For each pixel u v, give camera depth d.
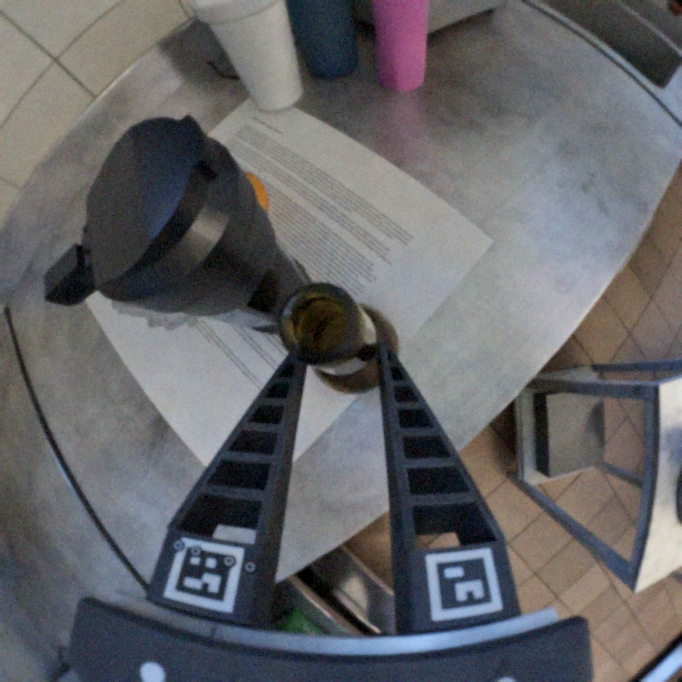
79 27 0.210
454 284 0.318
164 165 0.105
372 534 1.158
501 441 1.118
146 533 0.348
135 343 0.369
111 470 0.363
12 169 0.303
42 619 0.384
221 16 0.195
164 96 0.405
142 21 0.274
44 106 0.273
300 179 0.353
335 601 0.878
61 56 0.229
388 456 0.115
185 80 0.405
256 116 0.374
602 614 0.907
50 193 0.377
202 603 0.058
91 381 0.379
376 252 0.332
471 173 0.325
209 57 0.393
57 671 0.322
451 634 0.056
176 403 0.353
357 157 0.345
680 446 0.316
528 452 0.962
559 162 0.309
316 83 0.367
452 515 0.089
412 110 0.343
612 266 0.290
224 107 0.386
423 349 0.318
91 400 0.377
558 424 0.863
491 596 0.058
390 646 0.055
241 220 0.134
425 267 0.324
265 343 0.342
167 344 0.361
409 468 0.098
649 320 1.037
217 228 0.122
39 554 0.386
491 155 0.323
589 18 0.422
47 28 0.172
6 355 0.427
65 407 0.386
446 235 0.323
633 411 1.022
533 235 0.309
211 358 0.350
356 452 0.319
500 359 0.305
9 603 0.371
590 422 0.843
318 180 0.350
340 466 0.320
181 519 0.078
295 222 0.349
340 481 0.319
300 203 0.350
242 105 0.380
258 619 0.060
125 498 0.357
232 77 0.386
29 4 0.116
